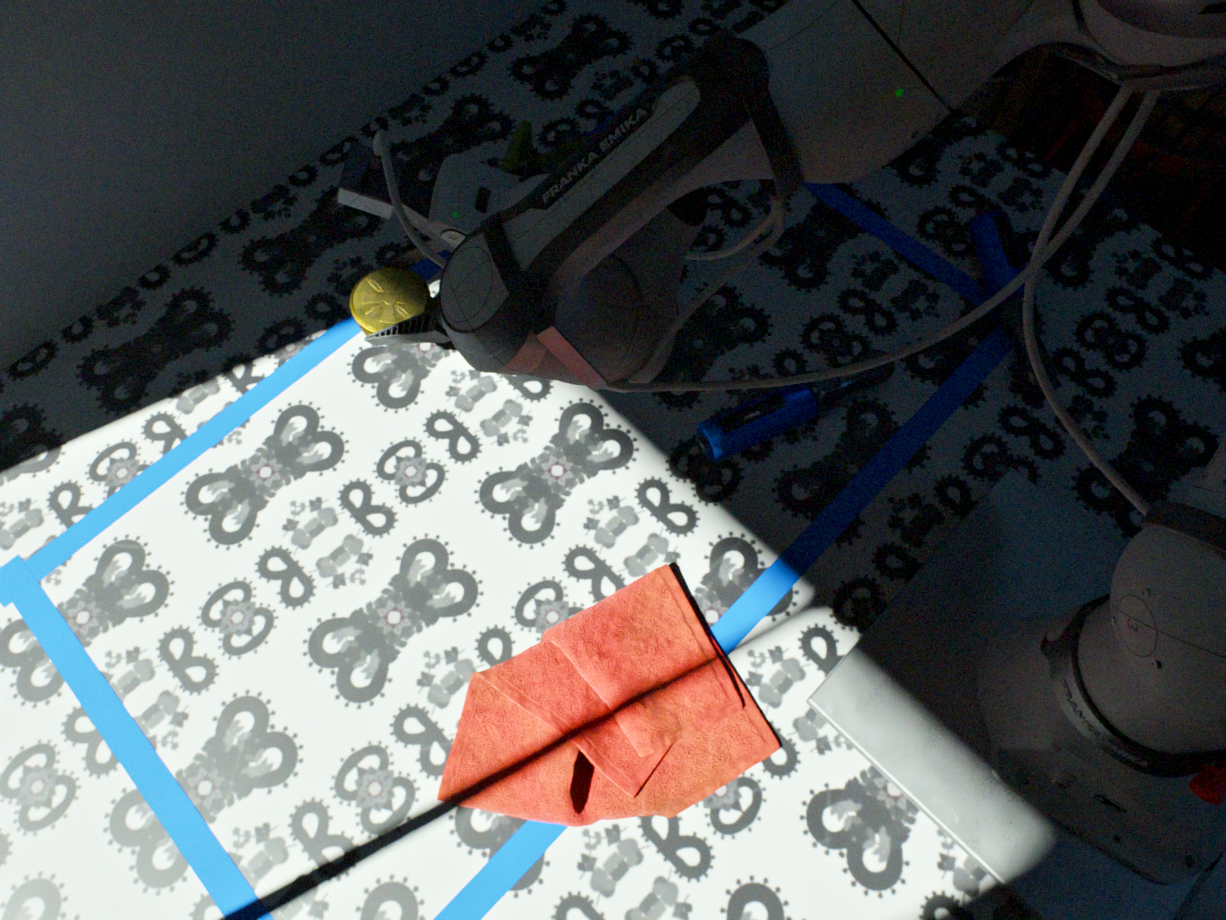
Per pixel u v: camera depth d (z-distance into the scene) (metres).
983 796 0.661
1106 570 0.738
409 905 0.649
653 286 0.565
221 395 0.848
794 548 0.769
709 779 0.682
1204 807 0.582
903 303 0.882
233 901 0.652
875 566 0.760
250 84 0.857
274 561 0.772
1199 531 0.367
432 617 0.747
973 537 0.754
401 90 1.010
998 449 0.808
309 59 0.888
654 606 0.739
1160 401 0.828
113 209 0.837
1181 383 0.836
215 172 0.896
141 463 0.817
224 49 0.812
